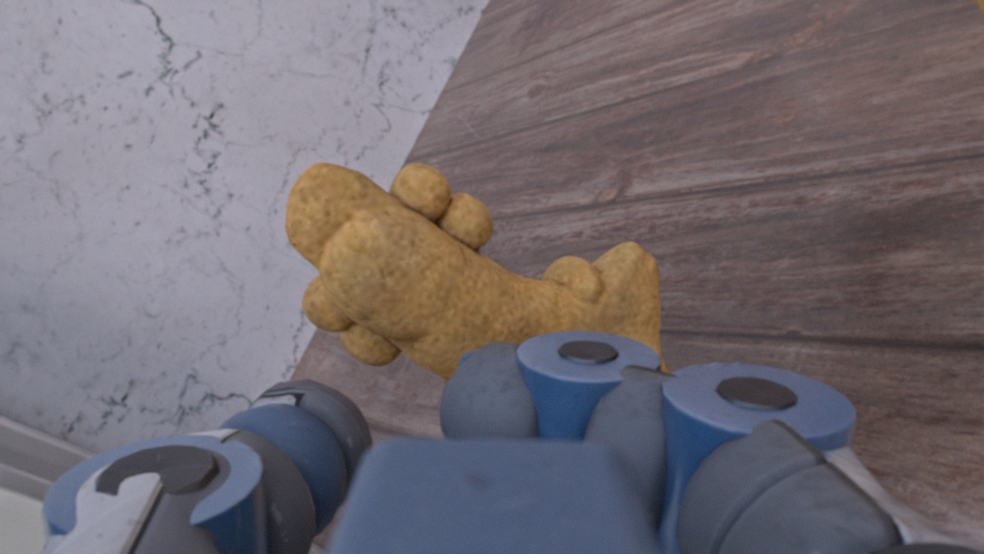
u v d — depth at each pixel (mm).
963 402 192
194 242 461
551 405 102
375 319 152
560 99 432
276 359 492
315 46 513
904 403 203
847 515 67
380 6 544
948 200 225
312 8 512
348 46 528
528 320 168
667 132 342
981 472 181
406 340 158
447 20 581
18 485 378
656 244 308
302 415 122
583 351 109
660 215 316
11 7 404
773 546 68
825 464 74
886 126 256
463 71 565
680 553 91
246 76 483
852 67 281
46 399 412
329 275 147
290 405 125
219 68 472
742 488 77
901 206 235
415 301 152
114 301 433
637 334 186
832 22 302
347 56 527
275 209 493
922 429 196
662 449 92
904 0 280
